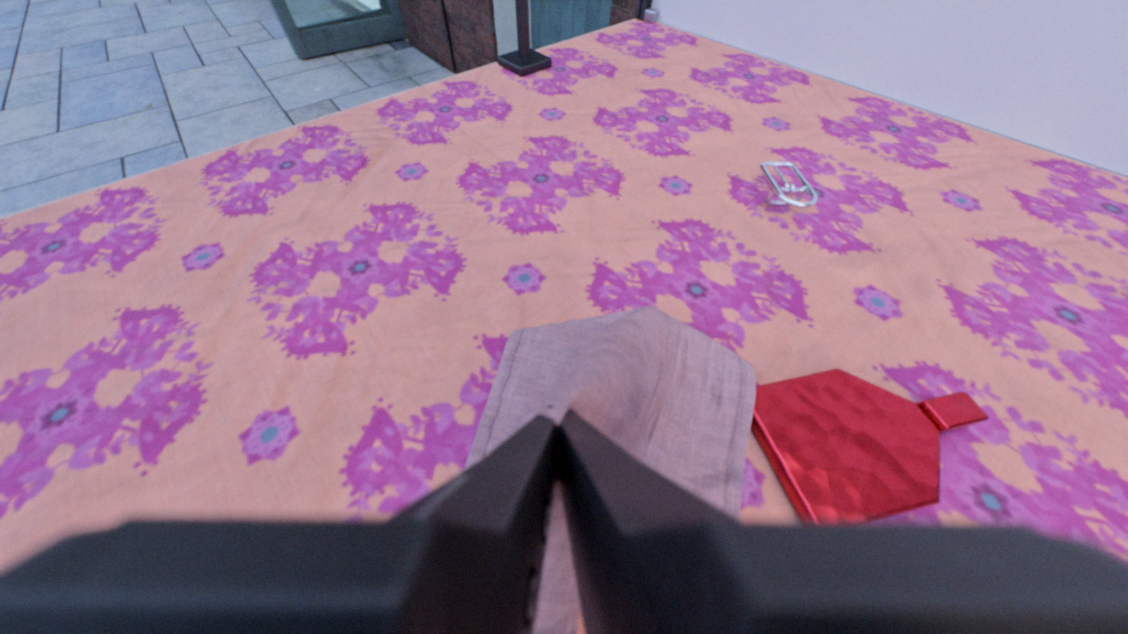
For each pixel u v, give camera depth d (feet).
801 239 1.057
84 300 0.922
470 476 0.184
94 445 0.709
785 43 1.770
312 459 0.694
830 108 1.536
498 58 1.771
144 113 7.470
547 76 1.725
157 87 8.199
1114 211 1.134
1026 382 0.789
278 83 8.324
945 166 1.280
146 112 7.495
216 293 0.936
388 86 8.235
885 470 0.641
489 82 1.686
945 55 1.409
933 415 0.690
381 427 0.730
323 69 8.792
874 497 0.617
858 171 1.262
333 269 0.986
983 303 0.918
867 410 0.704
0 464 0.688
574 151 1.337
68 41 9.879
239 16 11.141
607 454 0.212
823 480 0.634
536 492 0.205
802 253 1.023
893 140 1.384
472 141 1.378
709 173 1.254
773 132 1.418
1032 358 0.825
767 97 1.597
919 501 0.611
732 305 0.914
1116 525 0.630
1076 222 1.103
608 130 1.427
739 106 1.546
